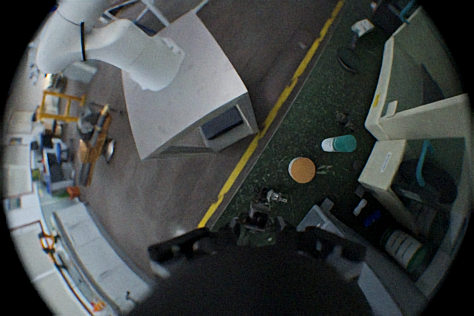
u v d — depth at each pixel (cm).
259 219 13.5
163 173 127.5
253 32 103.4
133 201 139.6
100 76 149.9
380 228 27.1
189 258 8.5
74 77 120.1
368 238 28.1
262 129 108.7
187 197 124.0
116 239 158.4
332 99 28.9
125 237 151.2
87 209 161.5
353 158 28.8
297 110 30.9
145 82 32.8
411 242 14.6
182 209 126.0
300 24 93.7
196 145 119.2
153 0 118.3
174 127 36.8
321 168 30.6
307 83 29.8
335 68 27.8
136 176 135.5
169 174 126.2
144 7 128.6
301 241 9.7
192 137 119.5
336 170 29.9
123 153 138.4
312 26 91.5
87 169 116.4
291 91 102.4
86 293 65.0
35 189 82.4
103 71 147.9
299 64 99.0
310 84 29.7
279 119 105.8
